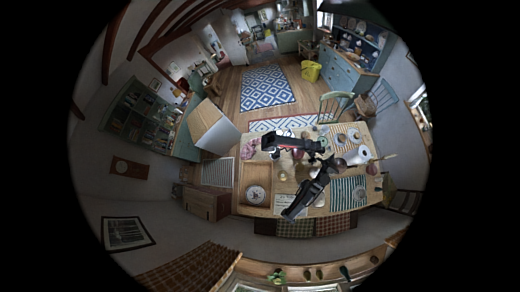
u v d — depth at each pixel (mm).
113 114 637
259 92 2298
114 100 553
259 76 2591
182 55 2811
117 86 620
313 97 1744
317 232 611
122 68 604
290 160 794
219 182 1735
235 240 717
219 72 3761
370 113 786
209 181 1815
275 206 677
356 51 693
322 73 1772
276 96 2067
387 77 411
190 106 1916
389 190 370
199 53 2899
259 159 895
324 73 1682
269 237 777
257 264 392
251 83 2564
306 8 1060
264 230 835
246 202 766
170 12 495
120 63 522
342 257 224
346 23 544
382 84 520
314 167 642
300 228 700
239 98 2464
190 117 1583
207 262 310
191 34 2070
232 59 3239
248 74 2831
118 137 666
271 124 1839
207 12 1382
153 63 1163
